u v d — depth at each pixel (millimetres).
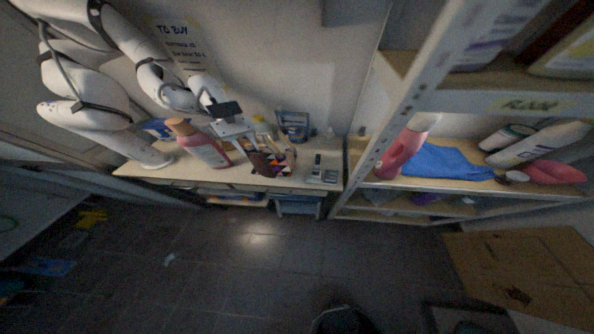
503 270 805
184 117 751
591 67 213
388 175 508
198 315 875
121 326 847
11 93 419
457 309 825
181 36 441
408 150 389
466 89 214
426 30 384
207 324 850
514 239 793
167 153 665
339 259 1065
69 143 525
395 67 285
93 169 587
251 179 574
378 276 997
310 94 575
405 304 902
